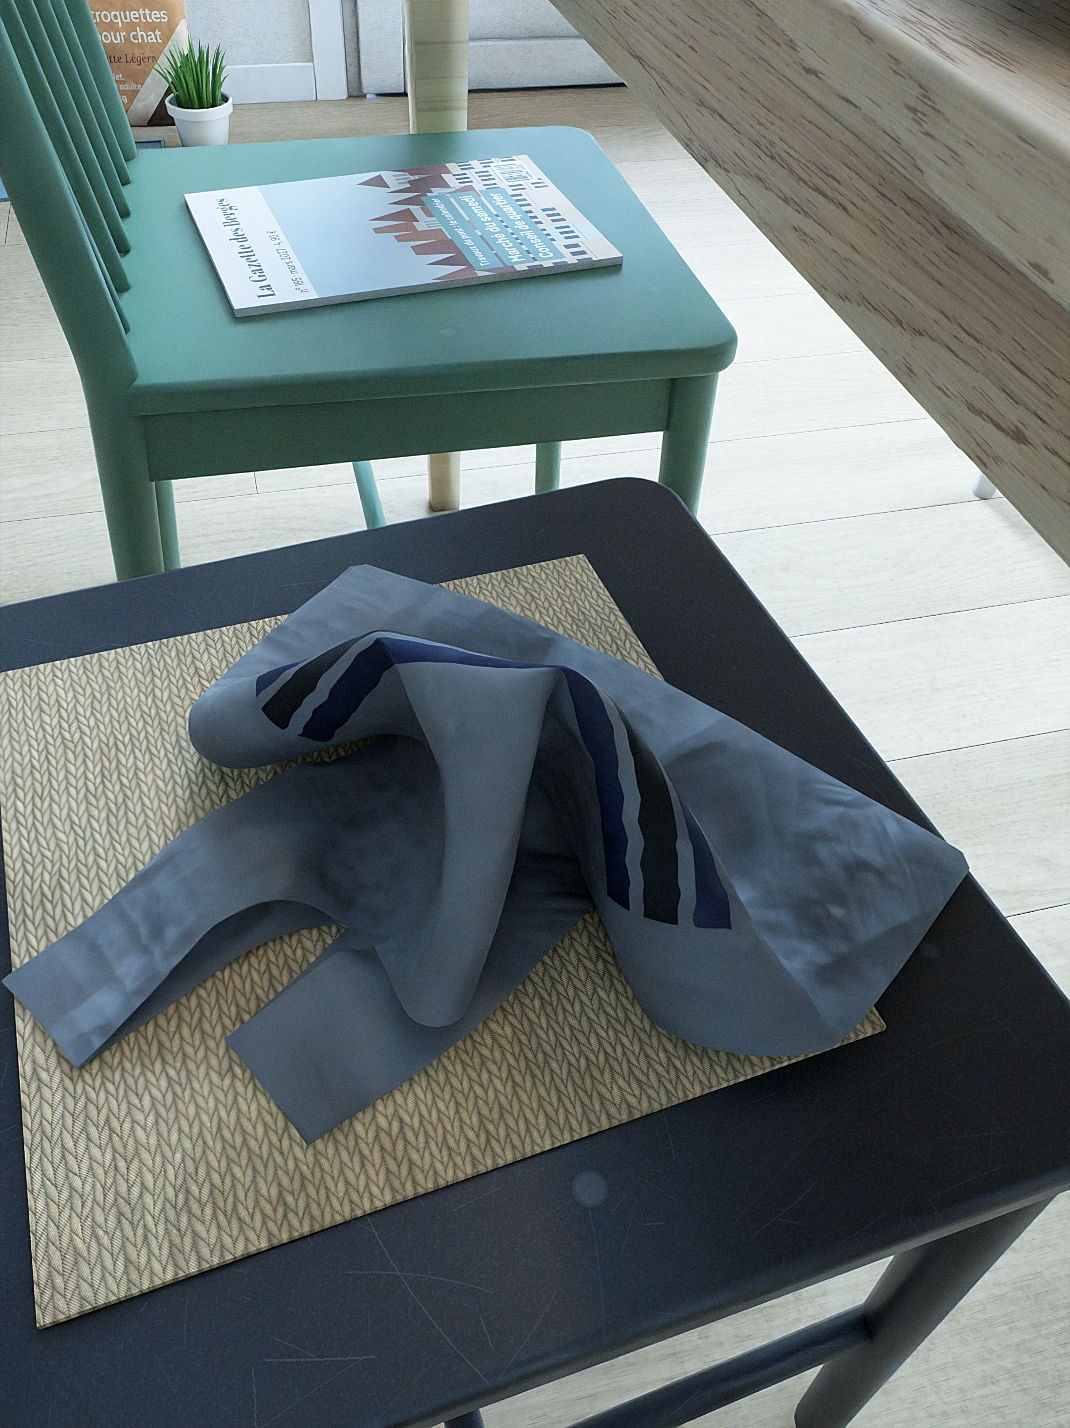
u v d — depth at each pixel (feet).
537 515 2.072
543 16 7.820
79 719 1.662
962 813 3.568
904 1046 1.360
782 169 1.414
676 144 7.477
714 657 1.825
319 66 7.631
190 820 1.541
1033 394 1.029
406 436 2.577
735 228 6.586
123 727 1.654
